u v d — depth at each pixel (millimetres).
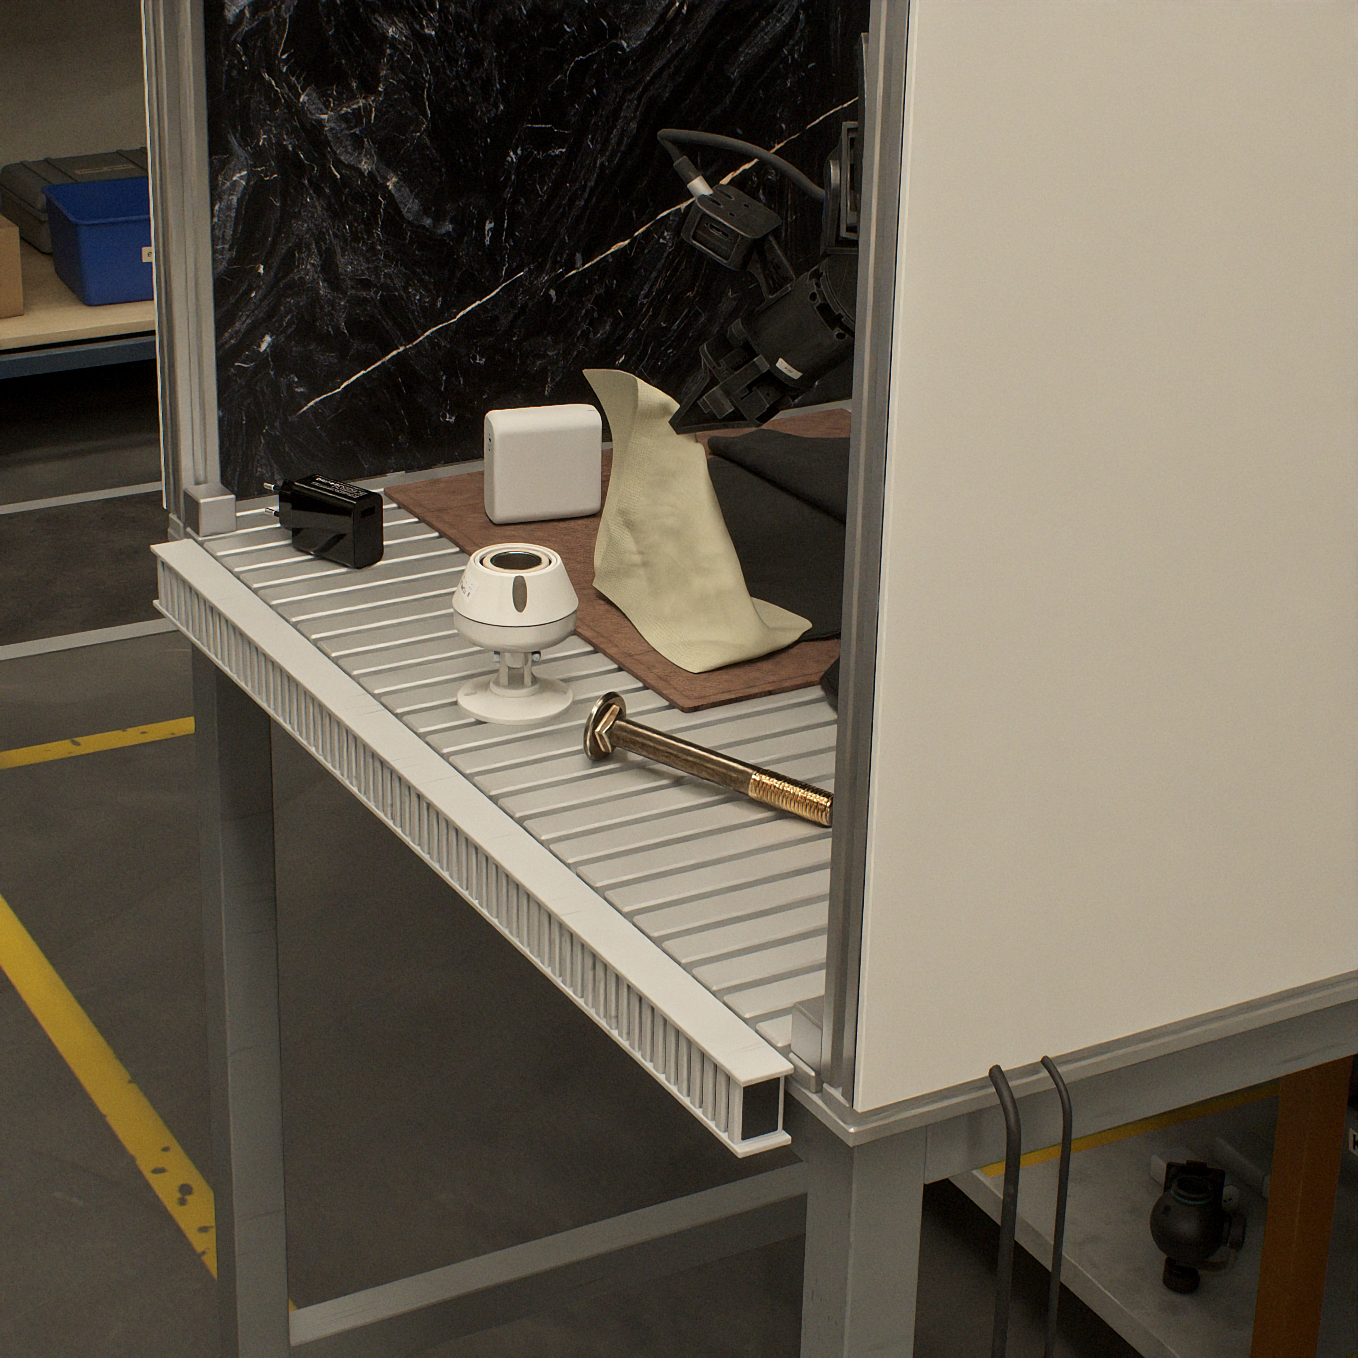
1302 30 1410
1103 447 1440
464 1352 2840
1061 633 1467
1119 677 1495
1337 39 1422
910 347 1366
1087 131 1371
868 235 1368
